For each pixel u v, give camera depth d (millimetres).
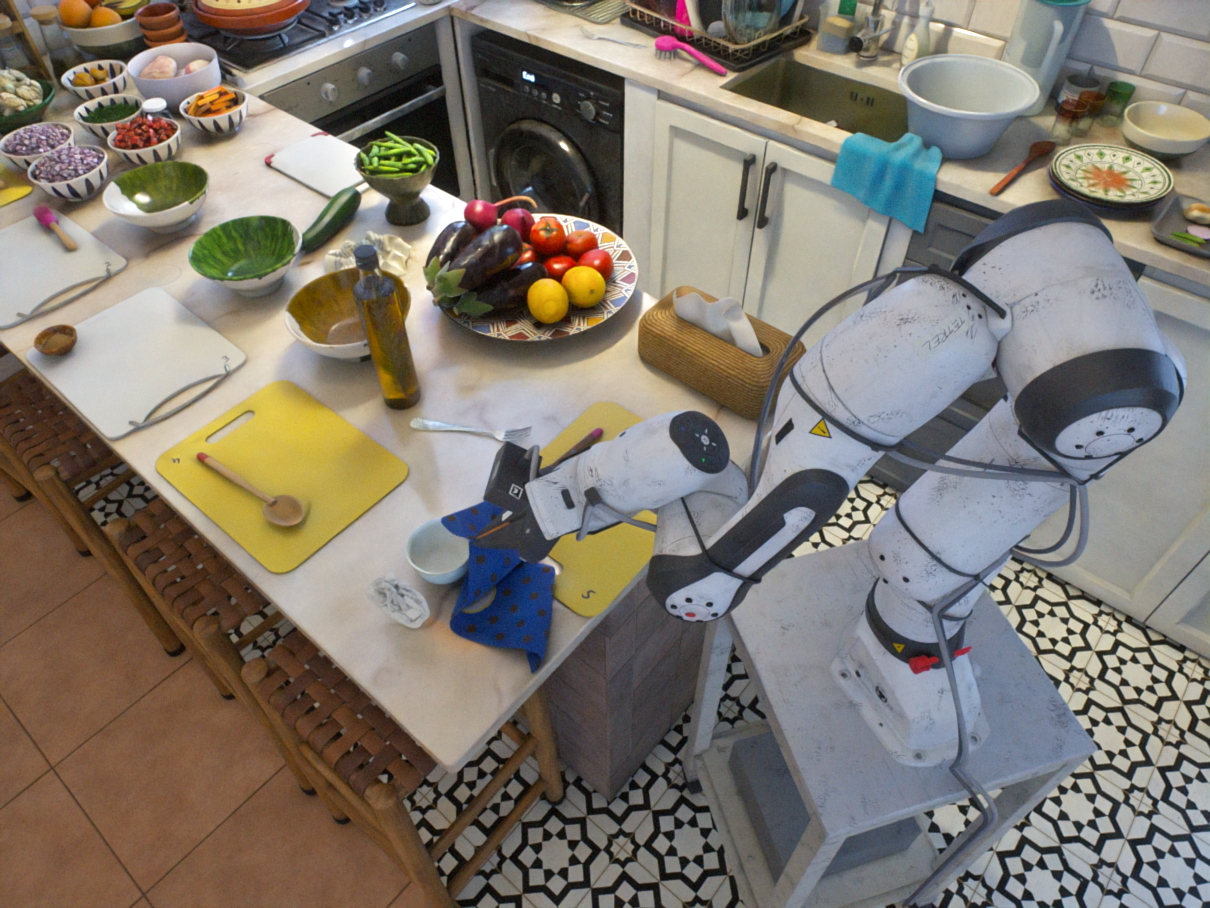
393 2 2467
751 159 2041
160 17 2114
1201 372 1663
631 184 2407
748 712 1970
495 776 1521
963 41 2069
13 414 1731
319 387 1374
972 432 834
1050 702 1123
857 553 1289
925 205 1826
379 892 1724
